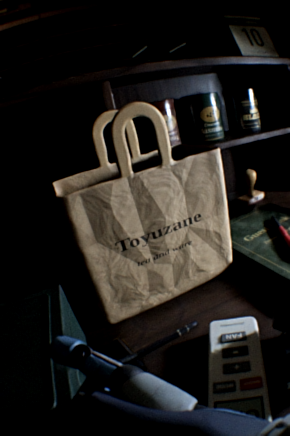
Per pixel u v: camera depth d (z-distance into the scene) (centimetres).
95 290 31.3
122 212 30.3
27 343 20.4
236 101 52.1
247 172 57.5
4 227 50.0
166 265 34.5
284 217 45.7
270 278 34.2
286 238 37.7
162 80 54.2
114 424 8.1
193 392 22.0
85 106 50.1
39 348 19.7
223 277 38.2
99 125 36.5
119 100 52.2
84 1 47.5
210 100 48.2
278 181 66.7
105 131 43.4
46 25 46.7
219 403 18.4
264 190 65.4
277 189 64.2
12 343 20.5
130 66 37.6
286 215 46.2
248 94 50.9
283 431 5.5
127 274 32.5
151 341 29.7
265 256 36.6
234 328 26.5
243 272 38.1
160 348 28.4
